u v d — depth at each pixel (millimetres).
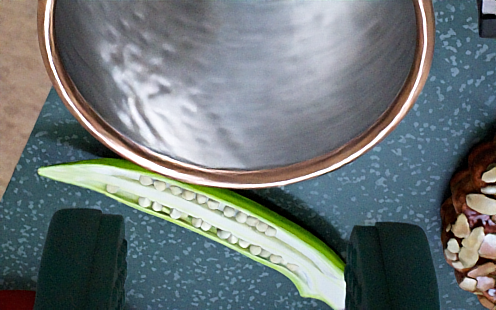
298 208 426
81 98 279
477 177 394
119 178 410
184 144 299
